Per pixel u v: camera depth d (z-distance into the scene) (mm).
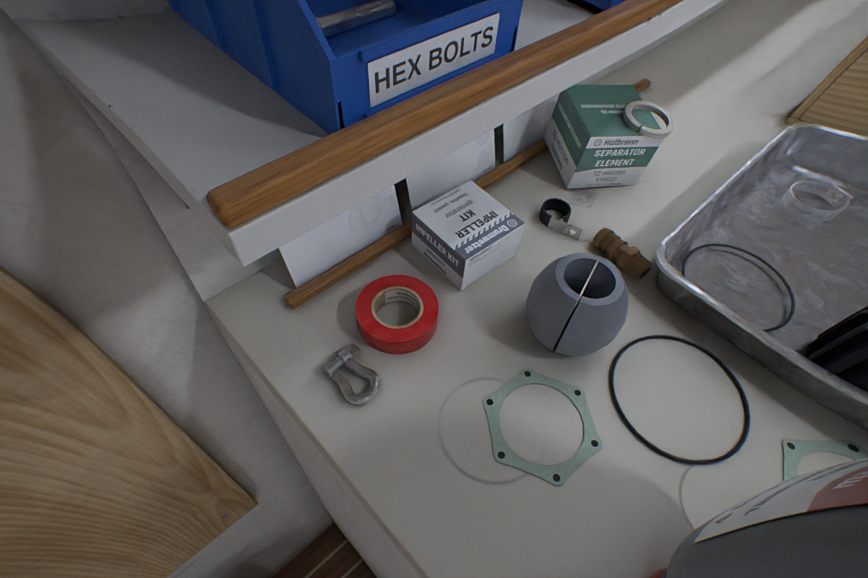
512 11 220
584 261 361
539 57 229
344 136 181
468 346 389
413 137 203
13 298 288
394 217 450
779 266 462
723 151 569
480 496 322
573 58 252
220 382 500
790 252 474
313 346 381
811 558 168
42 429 362
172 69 223
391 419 349
